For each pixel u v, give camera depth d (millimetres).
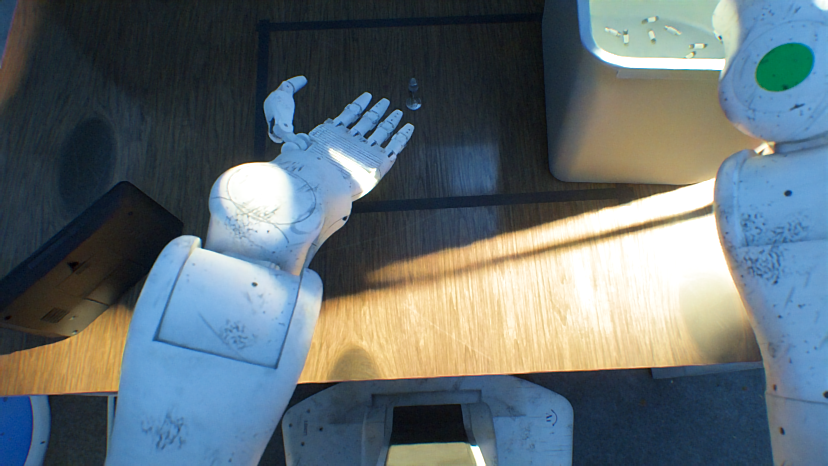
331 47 735
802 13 294
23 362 599
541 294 615
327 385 1211
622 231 638
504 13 749
